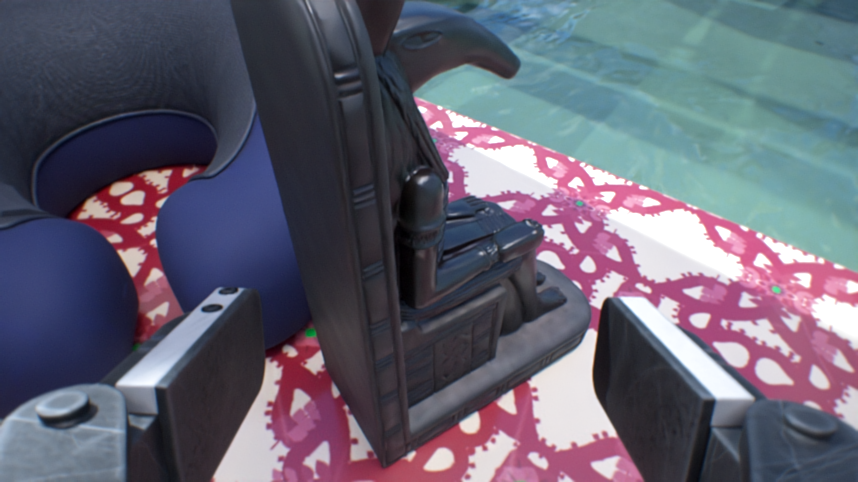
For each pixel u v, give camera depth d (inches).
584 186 14.63
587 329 10.19
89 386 2.33
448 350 8.04
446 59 5.17
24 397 7.83
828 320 11.06
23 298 7.45
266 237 8.71
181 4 12.24
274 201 9.04
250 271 8.51
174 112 13.30
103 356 8.39
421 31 4.78
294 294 9.32
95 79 12.41
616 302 3.59
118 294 9.05
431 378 8.31
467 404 8.84
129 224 13.16
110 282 8.83
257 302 3.80
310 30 3.46
